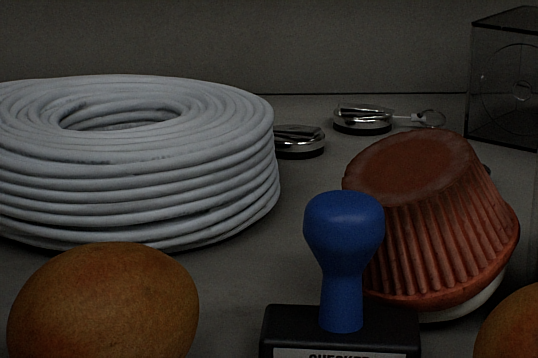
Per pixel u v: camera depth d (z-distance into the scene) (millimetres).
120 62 804
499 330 360
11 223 527
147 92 618
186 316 400
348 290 420
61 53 800
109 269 384
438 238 435
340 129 730
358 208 407
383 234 414
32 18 790
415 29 807
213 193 530
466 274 442
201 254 540
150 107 614
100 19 793
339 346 418
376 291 454
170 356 393
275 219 584
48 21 791
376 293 454
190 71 809
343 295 420
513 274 521
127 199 511
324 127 742
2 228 536
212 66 809
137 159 512
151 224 523
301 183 638
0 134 526
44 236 521
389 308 446
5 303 488
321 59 811
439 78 821
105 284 379
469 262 440
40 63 801
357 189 450
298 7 797
